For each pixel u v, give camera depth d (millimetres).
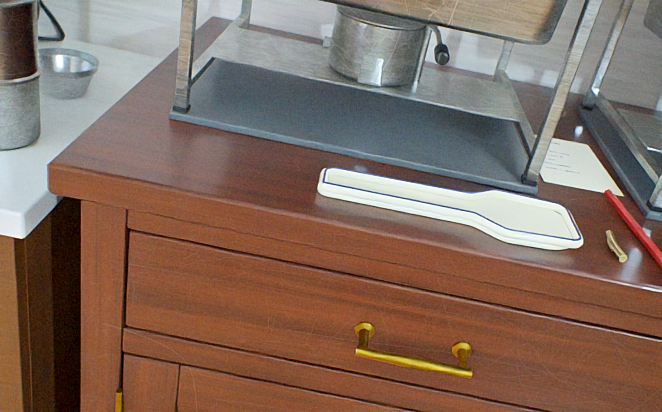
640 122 791
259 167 595
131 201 542
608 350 601
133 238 583
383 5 604
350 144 656
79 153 555
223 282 598
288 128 661
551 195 662
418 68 753
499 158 698
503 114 721
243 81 750
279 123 667
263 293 600
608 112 813
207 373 650
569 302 580
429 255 545
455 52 1002
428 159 661
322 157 637
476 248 544
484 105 735
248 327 620
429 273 577
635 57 985
